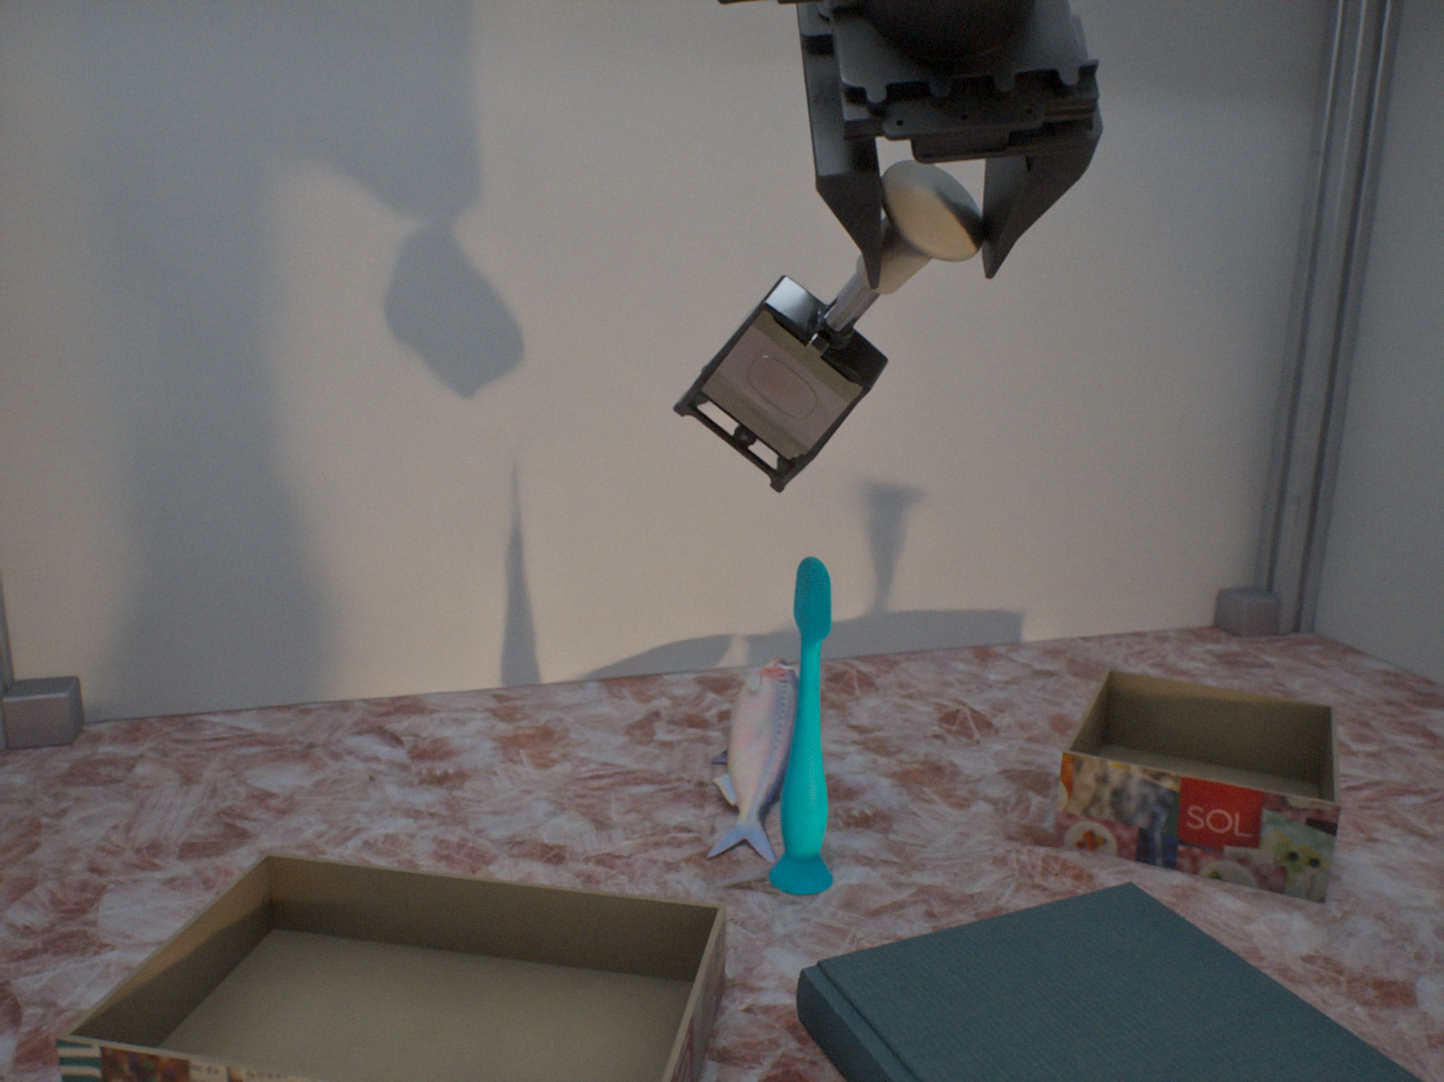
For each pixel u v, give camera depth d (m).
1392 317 0.965
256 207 0.759
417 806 0.697
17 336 0.735
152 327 0.757
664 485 0.888
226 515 0.799
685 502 0.896
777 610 0.942
